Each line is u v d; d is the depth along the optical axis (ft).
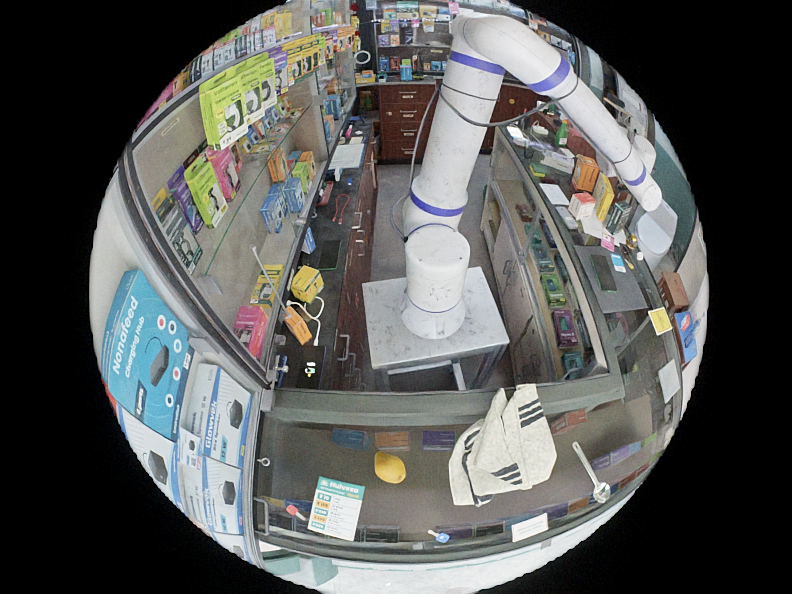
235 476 1.725
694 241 3.694
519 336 5.193
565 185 4.177
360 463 2.068
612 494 1.574
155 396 1.100
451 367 5.433
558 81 1.277
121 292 0.981
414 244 2.514
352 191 5.006
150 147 1.243
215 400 1.711
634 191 1.991
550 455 1.901
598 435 2.011
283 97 3.327
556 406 2.241
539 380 4.188
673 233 5.822
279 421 2.265
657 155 6.950
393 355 2.952
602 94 10.562
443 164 2.326
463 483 1.909
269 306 2.775
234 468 1.747
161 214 1.387
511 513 1.729
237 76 1.180
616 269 3.102
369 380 5.659
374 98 9.299
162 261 1.152
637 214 8.714
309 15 2.349
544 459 1.890
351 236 4.614
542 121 6.081
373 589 3.196
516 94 8.480
